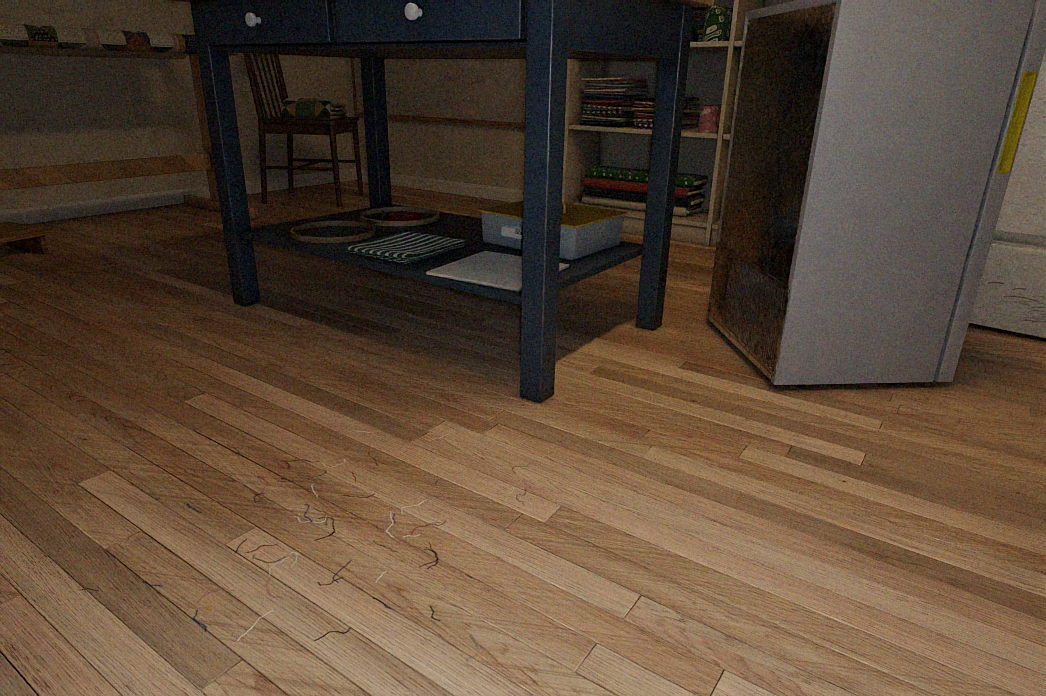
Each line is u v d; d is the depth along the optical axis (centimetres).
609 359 178.7
